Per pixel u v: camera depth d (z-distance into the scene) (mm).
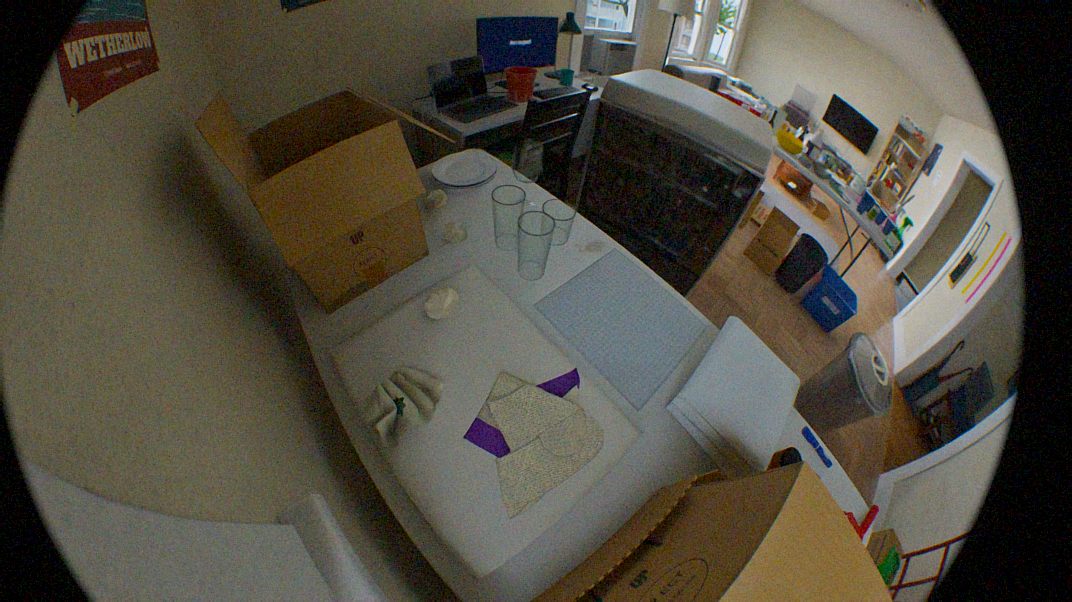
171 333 212
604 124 1164
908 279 1644
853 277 1791
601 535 393
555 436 457
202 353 265
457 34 1258
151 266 203
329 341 585
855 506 307
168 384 174
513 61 1369
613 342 601
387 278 682
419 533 391
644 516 347
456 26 1217
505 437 457
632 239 1471
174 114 310
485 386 517
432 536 390
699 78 2473
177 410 171
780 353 1370
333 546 218
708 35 2961
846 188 1318
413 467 432
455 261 716
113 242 132
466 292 631
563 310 644
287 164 623
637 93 995
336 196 424
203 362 259
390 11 968
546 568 363
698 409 433
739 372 458
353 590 192
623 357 582
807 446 435
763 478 208
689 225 1196
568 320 630
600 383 551
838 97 2177
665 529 288
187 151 372
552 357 551
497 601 328
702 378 454
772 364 462
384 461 458
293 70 901
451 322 589
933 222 1040
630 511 414
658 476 446
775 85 3095
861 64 1482
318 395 647
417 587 375
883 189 2210
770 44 2679
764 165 803
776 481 184
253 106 882
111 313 116
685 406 464
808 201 2386
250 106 871
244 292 503
